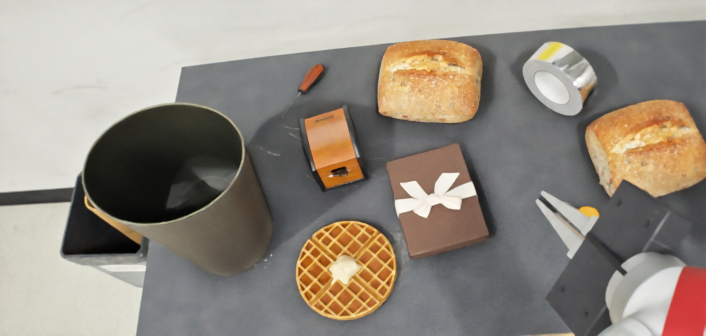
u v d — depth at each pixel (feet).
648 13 3.922
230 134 3.004
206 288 3.536
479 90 3.609
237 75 4.231
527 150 3.526
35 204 7.240
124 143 3.089
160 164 3.333
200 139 3.230
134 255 5.094
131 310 6.310
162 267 3.658
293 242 3.561
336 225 3.492
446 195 3.404
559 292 1.773
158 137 3.179
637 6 3.868
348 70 4.053
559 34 3.854
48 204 7.195
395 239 3.442
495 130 3.629
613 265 1.557
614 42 3.743
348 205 3.599
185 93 4.256
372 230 3.450
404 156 3.673
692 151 3.018
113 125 2.981
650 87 3.545
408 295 3.279
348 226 3.473
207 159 3.385
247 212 3.004
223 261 3.276
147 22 4.188
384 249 3.375
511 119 3.641
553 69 3.285
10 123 5.500
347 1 3.976
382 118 3.827
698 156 3.025
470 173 3.534
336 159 3.418
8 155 6.114
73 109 5.261
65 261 6.764
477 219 3.309
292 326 3.328
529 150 3.523
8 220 7.220
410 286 3.299
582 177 3.378
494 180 3.483
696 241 3.069
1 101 5.143
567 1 3.877
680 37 3.662
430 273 3.310
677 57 3.601
